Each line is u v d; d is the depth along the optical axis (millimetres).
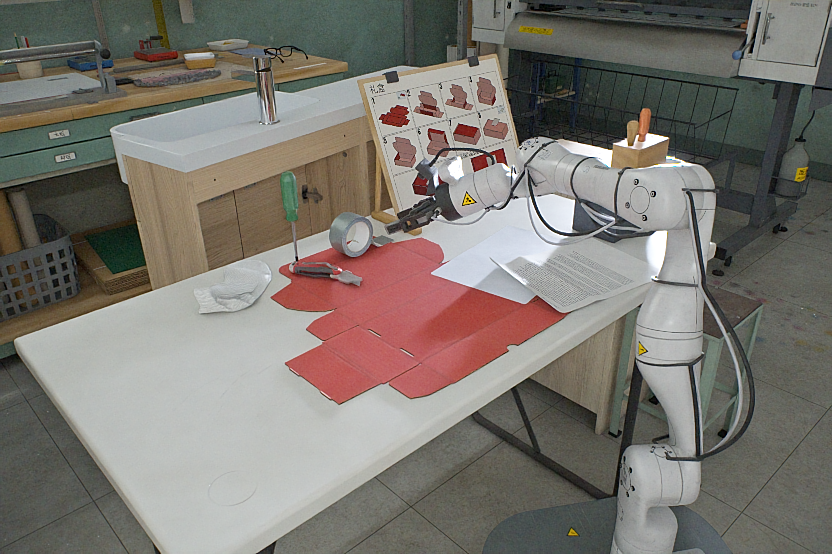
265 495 808
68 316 2405
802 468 1854
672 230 981
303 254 1405
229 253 1975
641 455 999
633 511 1013
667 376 954
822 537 1646
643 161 1630
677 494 983
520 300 1209
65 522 1730
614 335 1831
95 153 2233
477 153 1625
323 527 1701
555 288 1244
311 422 926
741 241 2872
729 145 4217
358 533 1682
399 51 4020
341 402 959
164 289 1278
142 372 1038
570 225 1516
